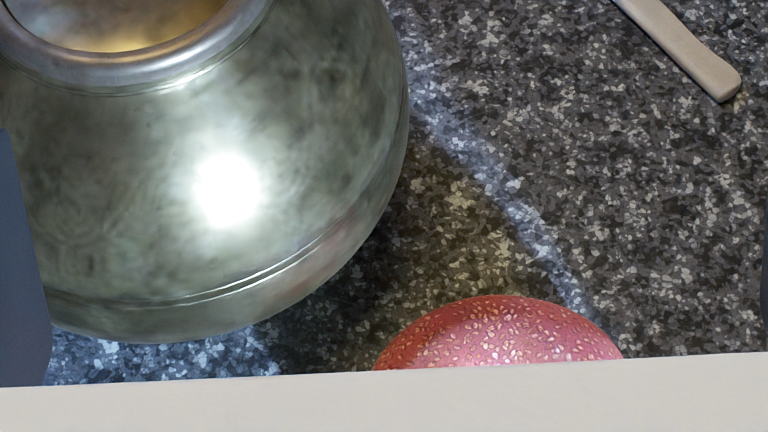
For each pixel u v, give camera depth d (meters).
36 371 0.157
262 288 0.435
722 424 0.080
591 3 0.589
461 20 0.586
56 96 0.398
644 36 0.580
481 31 0.583
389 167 0.456
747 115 0.559
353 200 0.441
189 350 0.510
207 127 0.403
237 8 0.399
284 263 0.433
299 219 0.427
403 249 0.530
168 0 0.402
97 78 0.391
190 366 0.506
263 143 0.411
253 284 0.432
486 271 0.524
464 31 0.583
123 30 0.397
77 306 0.431
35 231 0.415
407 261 0.527
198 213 0.410
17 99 0.403
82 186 0.404
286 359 0.507
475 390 0.084
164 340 0.446
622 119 0.559
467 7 0.589
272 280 0.435
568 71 0.571
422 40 0.581
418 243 0.531
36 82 0.399
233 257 0.422
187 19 0.399
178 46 0.392
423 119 0.560
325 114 0.423
